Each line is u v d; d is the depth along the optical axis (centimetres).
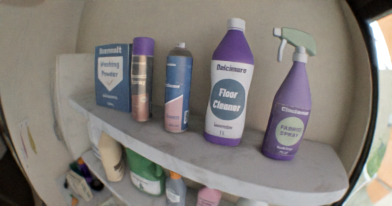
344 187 9.6
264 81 37.1
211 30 40.8
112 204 86.5
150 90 38.3
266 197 17.9
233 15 36.7
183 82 31.4
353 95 22.6
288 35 20.3
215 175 21.4
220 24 39.1
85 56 63.3
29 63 43.6
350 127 22.6
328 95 28.4
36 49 49.3
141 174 47.0
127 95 42.2
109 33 64.7
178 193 40.6
